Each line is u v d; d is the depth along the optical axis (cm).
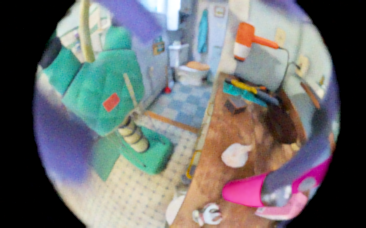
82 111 16.9
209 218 8.3
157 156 78.1
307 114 16.8
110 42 22.9
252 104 33.4
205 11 110.3
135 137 61.6
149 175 78.2
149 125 121.4
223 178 16.0
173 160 92.8
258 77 45.7
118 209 40.0
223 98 34.4
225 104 30.5
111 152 86.4
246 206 10.0
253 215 7.4
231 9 24.3
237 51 35.0
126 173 74.4
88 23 10.5
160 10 77.1
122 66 26.4
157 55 123.1
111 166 74.1
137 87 37.8
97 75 19.0
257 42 27.2
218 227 7.3
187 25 137.2
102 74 20.5
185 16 123.3
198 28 140.5
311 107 14.3
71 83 12.5
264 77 43.7
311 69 11.8
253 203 5.2
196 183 15.4
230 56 43.7
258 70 43.0
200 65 164.6
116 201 46.9
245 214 8.4
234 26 30.9
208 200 12.6
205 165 18.2
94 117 21.7
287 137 20.5
